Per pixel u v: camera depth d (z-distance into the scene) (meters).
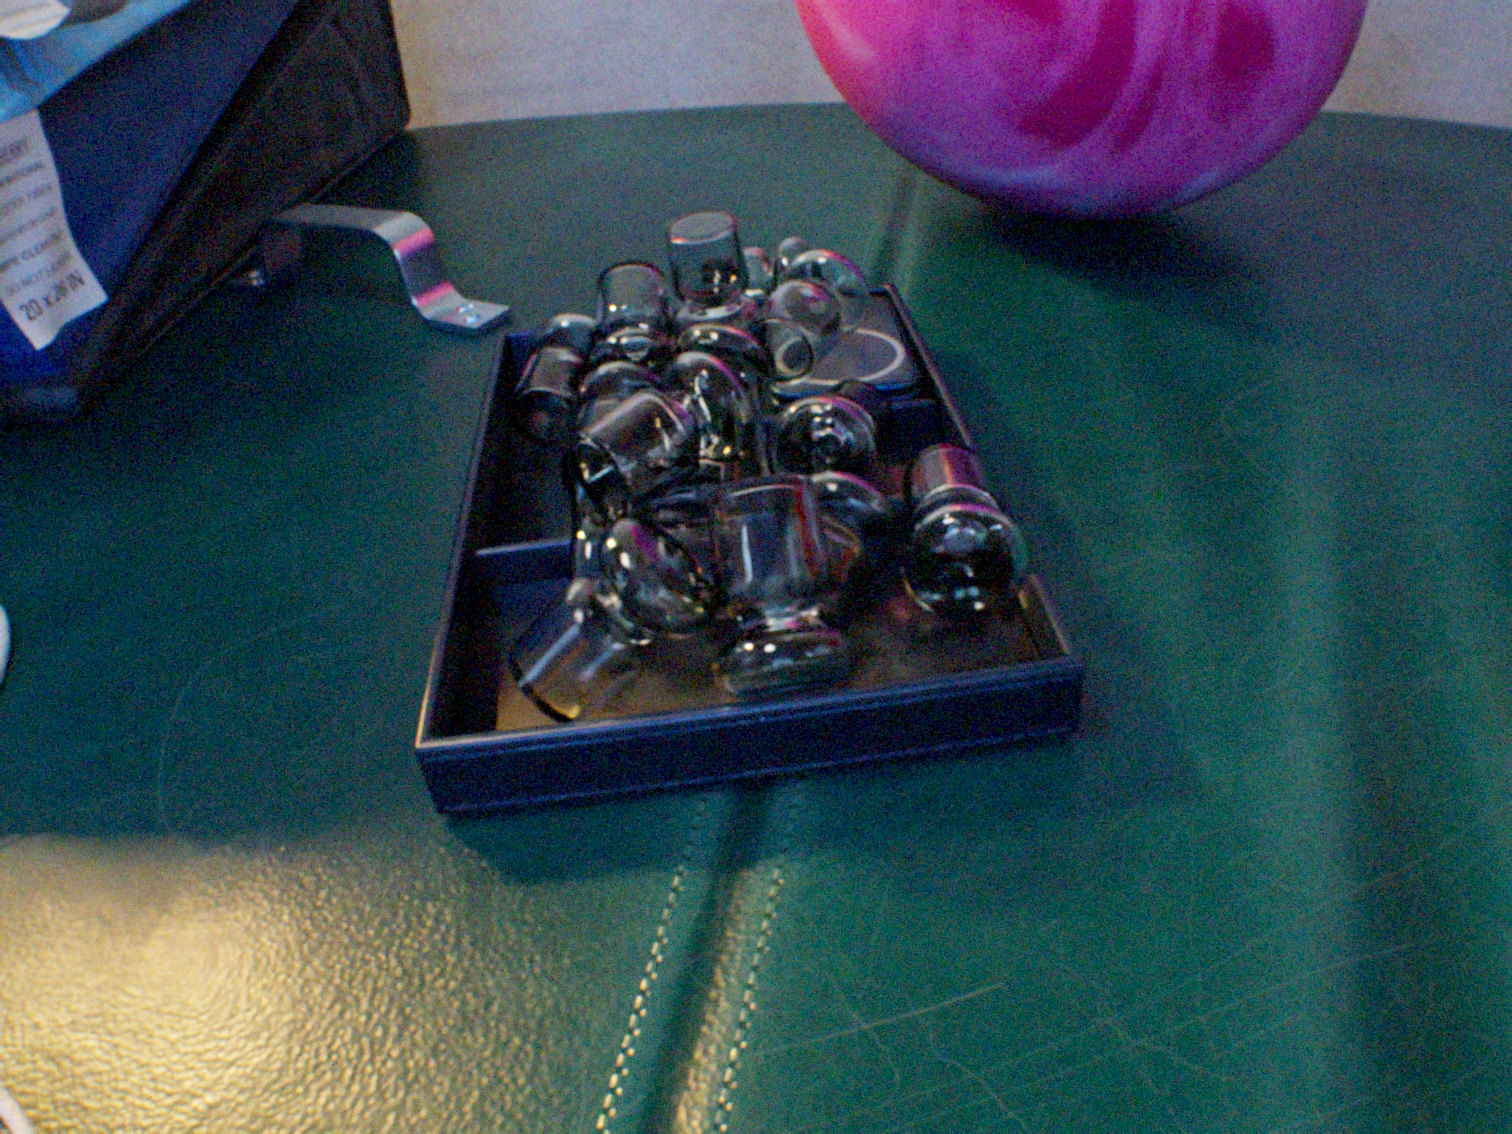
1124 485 0.407
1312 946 0.245
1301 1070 0.220
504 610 0.361
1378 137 0.732
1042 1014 0.243
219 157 0.662
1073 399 0.460
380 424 0.497
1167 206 0.556
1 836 0.313
